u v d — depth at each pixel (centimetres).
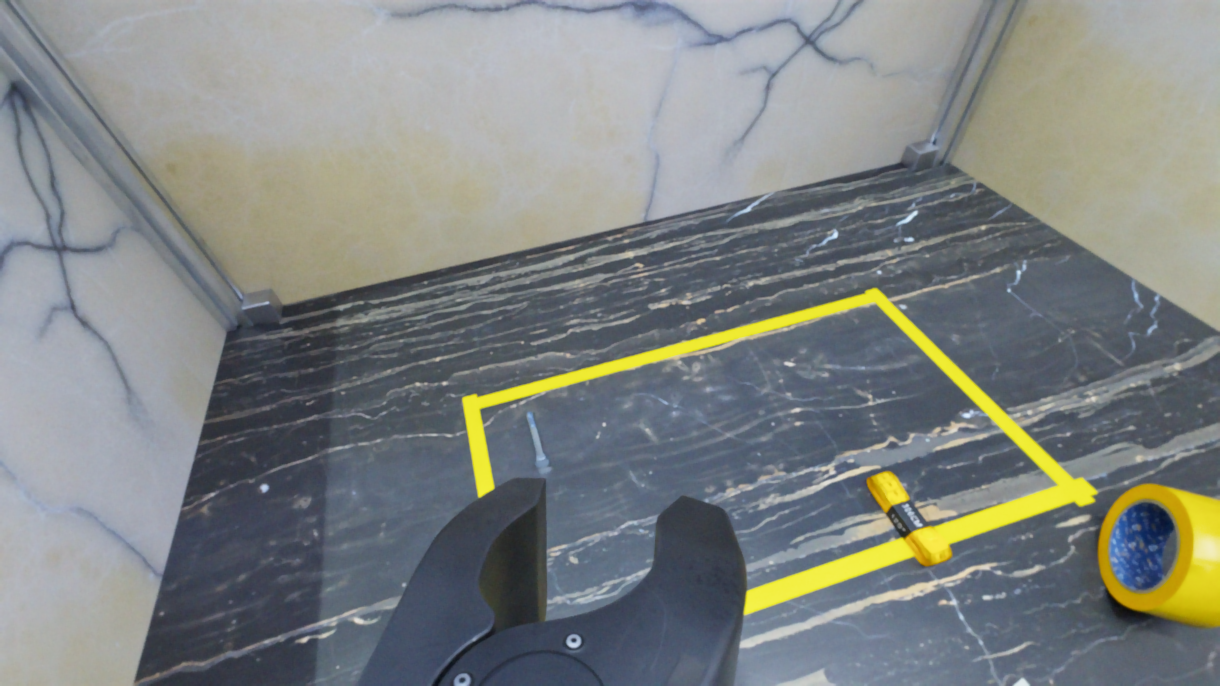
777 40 76.7
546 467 61.3
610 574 52.7
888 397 64.6
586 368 71.1
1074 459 57.7
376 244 81.5
